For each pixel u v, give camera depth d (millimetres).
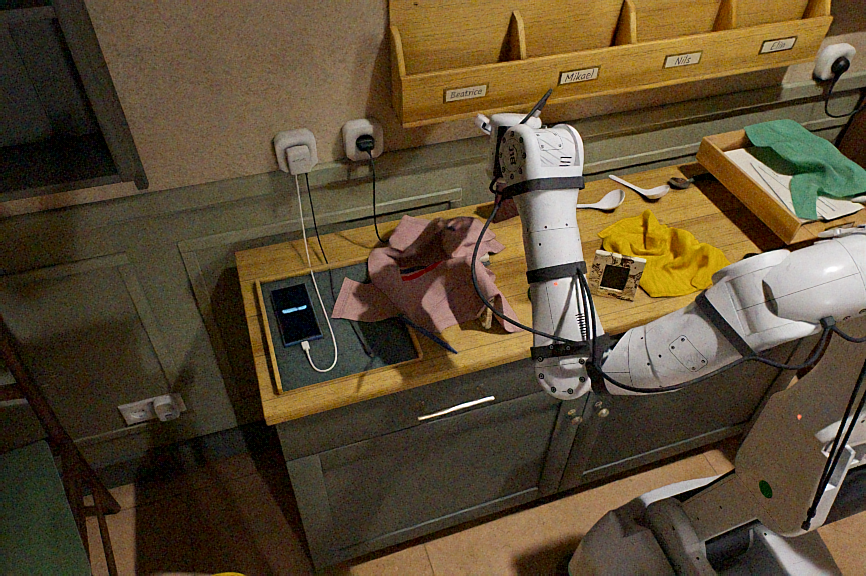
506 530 1834
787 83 1674
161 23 1097
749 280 761
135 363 1610
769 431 1032
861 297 727
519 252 1456
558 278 897
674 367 812
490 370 1292
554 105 1482
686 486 1588
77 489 1442
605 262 1301
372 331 1276
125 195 1292
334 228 1521
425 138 1430
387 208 1523
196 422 1841
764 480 1068
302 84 1252
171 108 1202
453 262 1304
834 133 1877
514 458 1608
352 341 1257
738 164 1572
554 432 1567
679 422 1783
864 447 980
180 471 1938
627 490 1927
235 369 1742
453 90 1268
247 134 1287
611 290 1347
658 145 1679
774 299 743
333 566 1754
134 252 1389
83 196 1265
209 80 1189
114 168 1106
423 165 1459
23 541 1304
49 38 1051
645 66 1381
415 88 1240
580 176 914
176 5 1086
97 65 1026
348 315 1297
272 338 1258
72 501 1405
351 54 1243
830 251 741
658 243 1439
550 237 898
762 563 1385
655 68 1394
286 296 1322
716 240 1499
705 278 1374
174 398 1731
